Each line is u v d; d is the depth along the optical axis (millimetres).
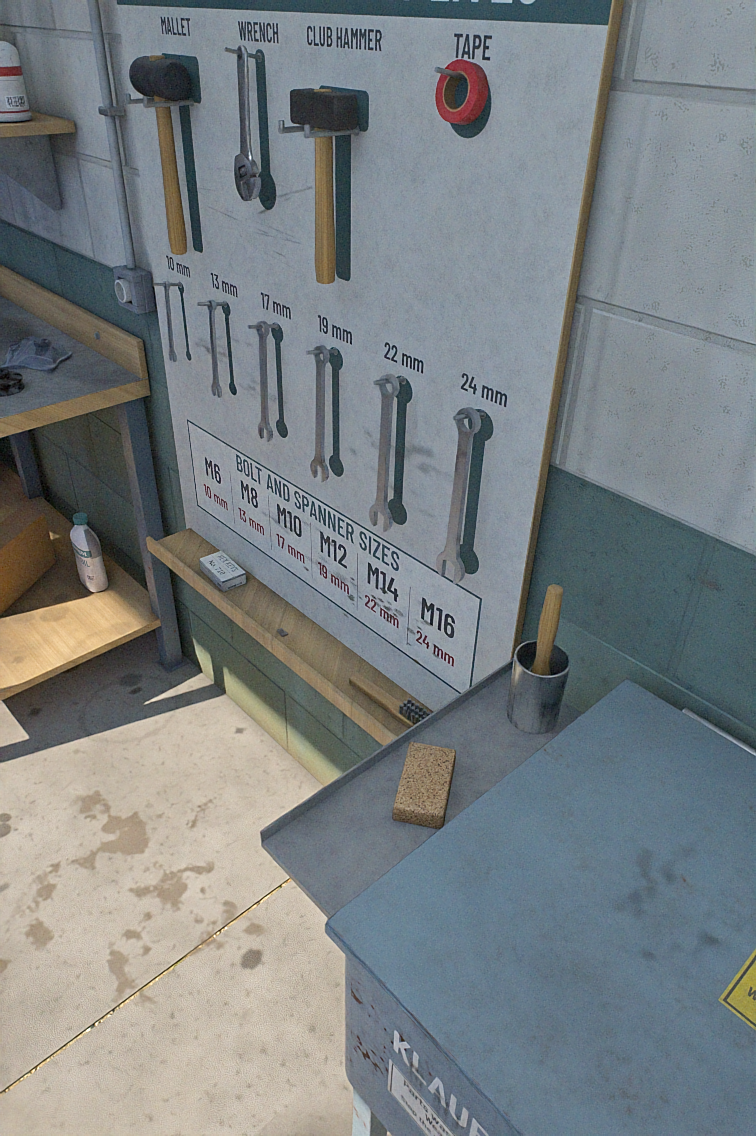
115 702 2284
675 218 856
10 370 1931
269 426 1496
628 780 963
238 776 2077
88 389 1849
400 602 1460
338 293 1268
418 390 1216
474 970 769
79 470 2531
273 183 1285
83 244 1918
